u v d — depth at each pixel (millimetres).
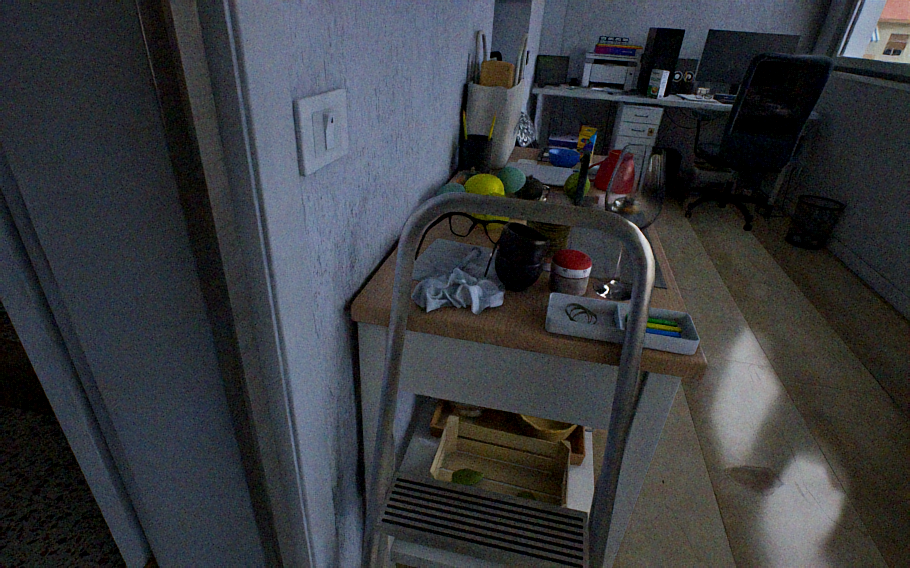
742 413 1740
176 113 417
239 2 385
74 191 498
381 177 791
